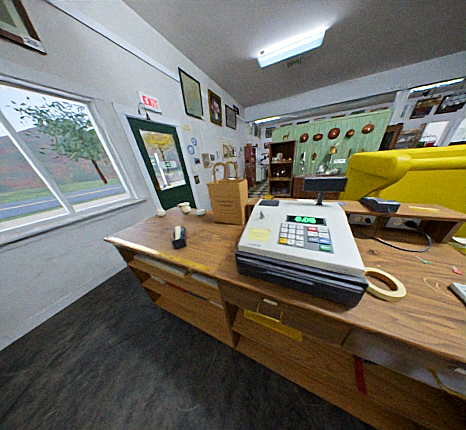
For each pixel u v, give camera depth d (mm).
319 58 2791
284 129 2642
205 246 684
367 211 598
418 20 2125
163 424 697
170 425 693
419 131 5372
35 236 1155
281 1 1691
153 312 1236
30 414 762
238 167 5206
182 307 1153
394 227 655
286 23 1981
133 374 876
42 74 1107
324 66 3070
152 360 931
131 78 1697
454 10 2014
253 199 912
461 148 741
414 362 332
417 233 638
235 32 2050
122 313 1251
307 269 377
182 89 2361
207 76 3024
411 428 581
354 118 2194
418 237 611
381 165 817
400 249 549
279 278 413
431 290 389
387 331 312
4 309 1065
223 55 2480
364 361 581
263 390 772
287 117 6328
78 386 847
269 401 736
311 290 383
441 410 462
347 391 683
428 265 469
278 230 486
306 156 2701
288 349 638
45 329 1178
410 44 2627
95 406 769
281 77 3353
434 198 822
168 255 639
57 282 1302
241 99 4401
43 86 1128
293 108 4576
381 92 3679
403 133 5610
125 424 707
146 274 1122
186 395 778
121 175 1764
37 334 1146
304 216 514
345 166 2524
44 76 1116
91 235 1494
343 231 429
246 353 848
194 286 749
